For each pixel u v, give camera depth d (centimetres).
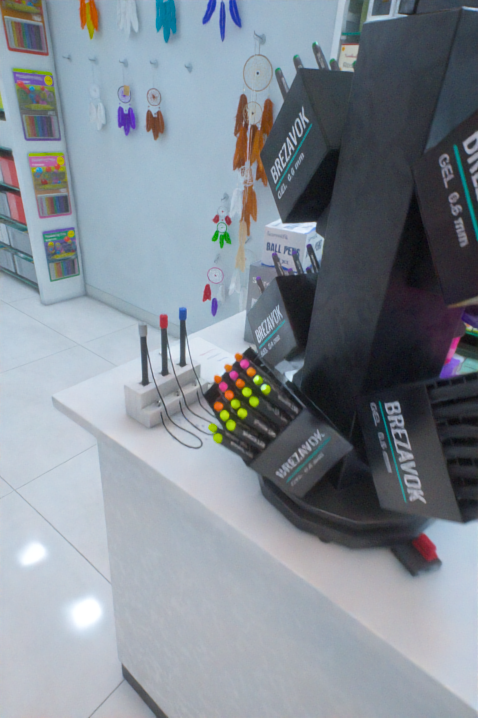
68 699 116.5
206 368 85.1
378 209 41.5
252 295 90.8
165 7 200.4
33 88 258.6
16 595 137.8
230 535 56.2
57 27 251.5
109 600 137.5
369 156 41.7
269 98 188.1
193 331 270.8
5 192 308.2
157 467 62.7
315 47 51.1
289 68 178.9
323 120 46.1
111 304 315.3
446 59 33.5
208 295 240.8
